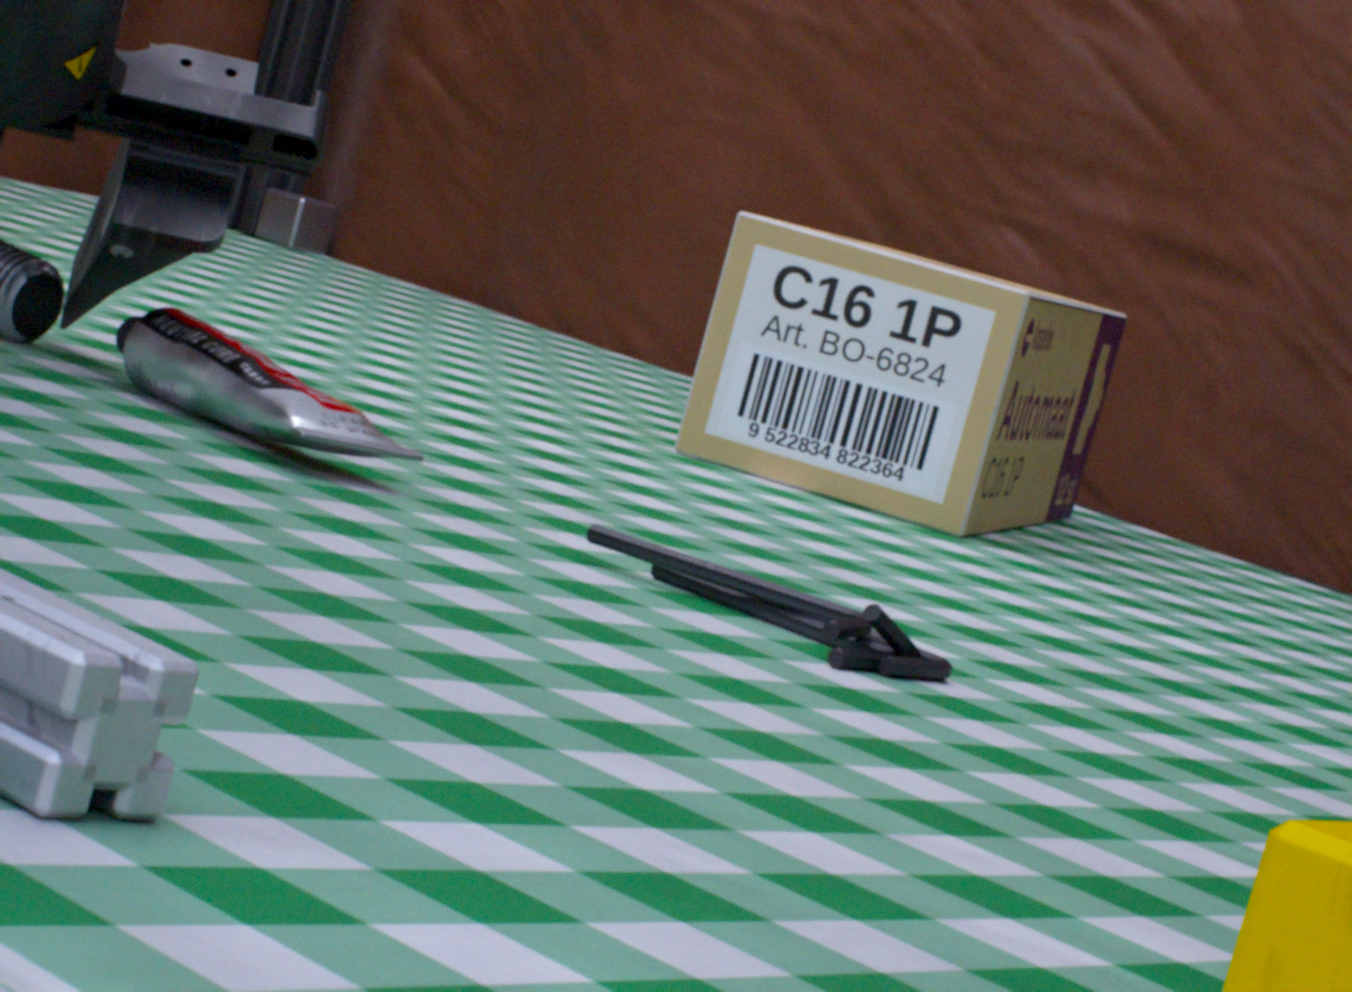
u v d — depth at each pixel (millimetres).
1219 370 1332
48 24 772
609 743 521
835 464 1073
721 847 464
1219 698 815
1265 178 1329
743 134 1517
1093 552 1154
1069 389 1184
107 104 826
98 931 334
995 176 1419
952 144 1441
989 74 1429
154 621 518
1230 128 1349
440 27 1654
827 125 1490
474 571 675
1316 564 1312
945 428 1062
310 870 384
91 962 322
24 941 323
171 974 326
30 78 786
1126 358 1379
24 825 368
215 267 1372
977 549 1041
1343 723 835
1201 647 928
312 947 351
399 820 424
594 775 491
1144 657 861
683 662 629
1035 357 1097
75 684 370
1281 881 262
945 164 1443
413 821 426
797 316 1076
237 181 1685
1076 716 707
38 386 785
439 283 1641
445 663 554
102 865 360
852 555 916
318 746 457
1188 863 558
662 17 1550
